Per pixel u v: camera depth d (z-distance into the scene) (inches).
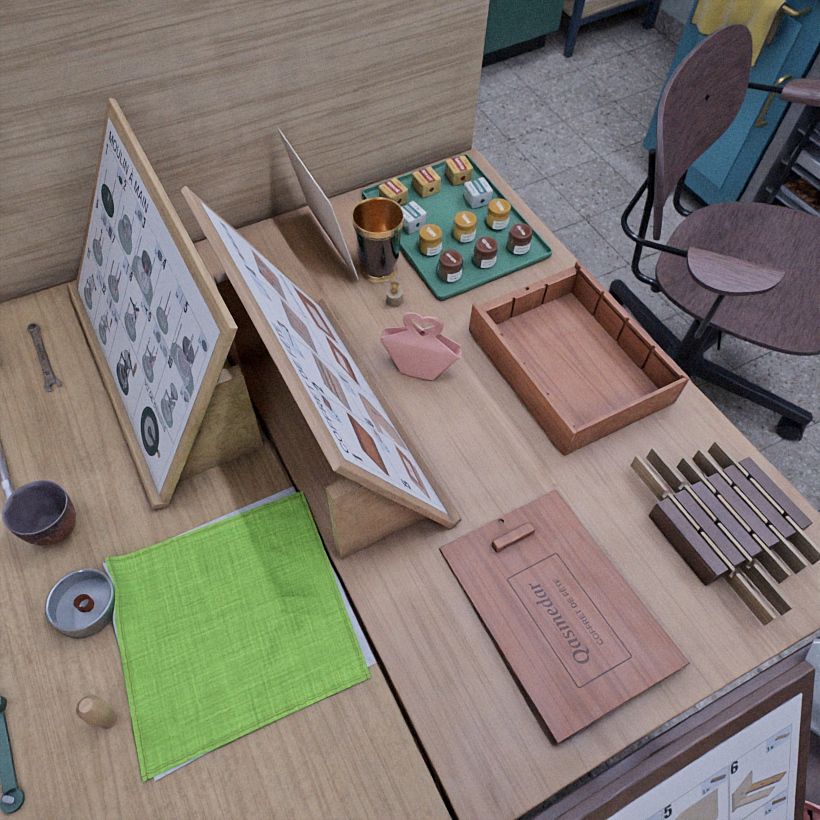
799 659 34.62
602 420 39.10
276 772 31.56
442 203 52.17
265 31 41.70
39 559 36.85
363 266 47.26
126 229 38.66
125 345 40.39
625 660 33.70
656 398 40.54
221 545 37.21
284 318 34.61
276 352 29.65
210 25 40.04
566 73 120.76
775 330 64.35
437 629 35.01
